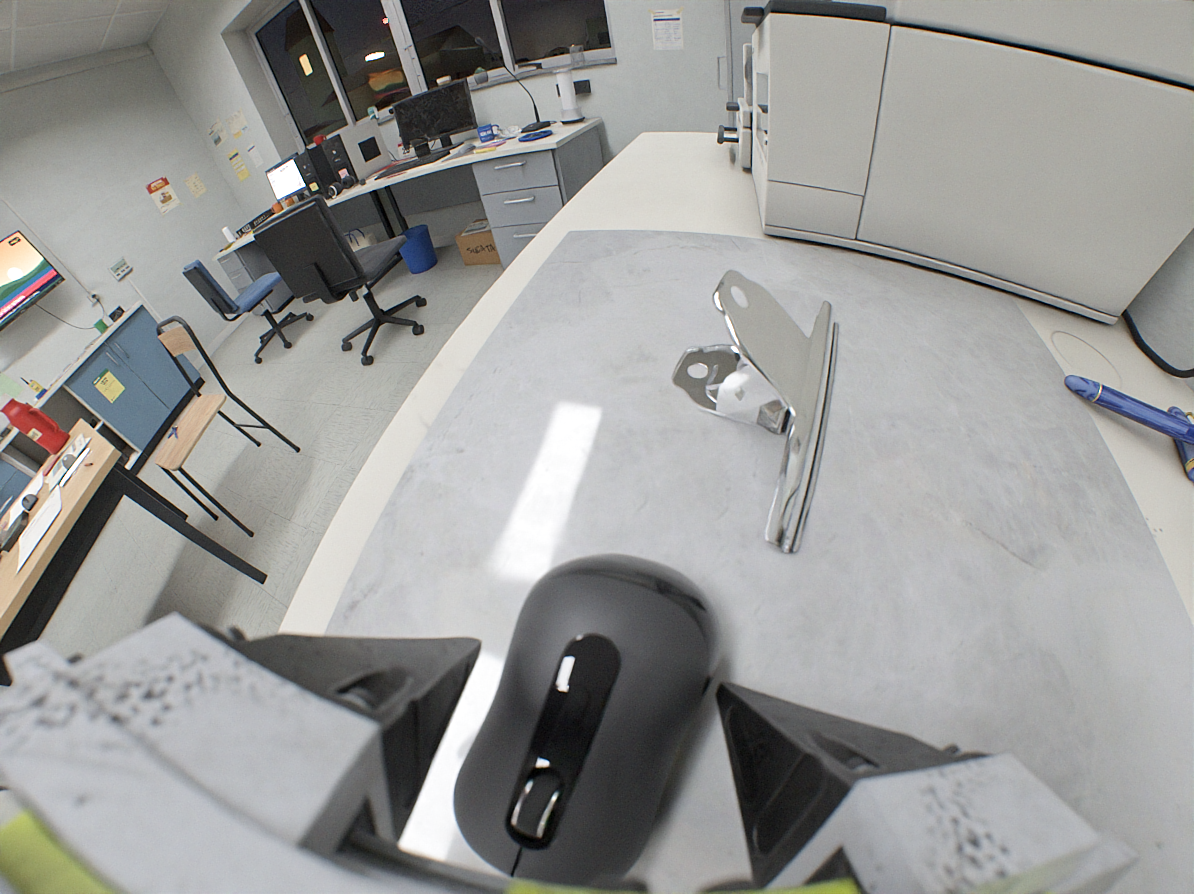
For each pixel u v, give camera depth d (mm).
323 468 1487
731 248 255
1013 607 92
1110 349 151
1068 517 101
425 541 154
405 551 152
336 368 1927
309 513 1358
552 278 258
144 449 1943
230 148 2020
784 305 208
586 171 1673
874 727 63
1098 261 138
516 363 208
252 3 1117
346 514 173
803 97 169
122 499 1770
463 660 85
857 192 206
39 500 614
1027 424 133
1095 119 87
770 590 122
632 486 154
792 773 55
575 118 1536
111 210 1490
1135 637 66
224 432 1858
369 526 166
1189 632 56
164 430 2098
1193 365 117
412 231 2359
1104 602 77
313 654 56
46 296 1247
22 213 971
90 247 1438
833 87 155
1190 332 117
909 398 156
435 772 101
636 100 1553
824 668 103
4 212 881
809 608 115
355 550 160
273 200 2476
